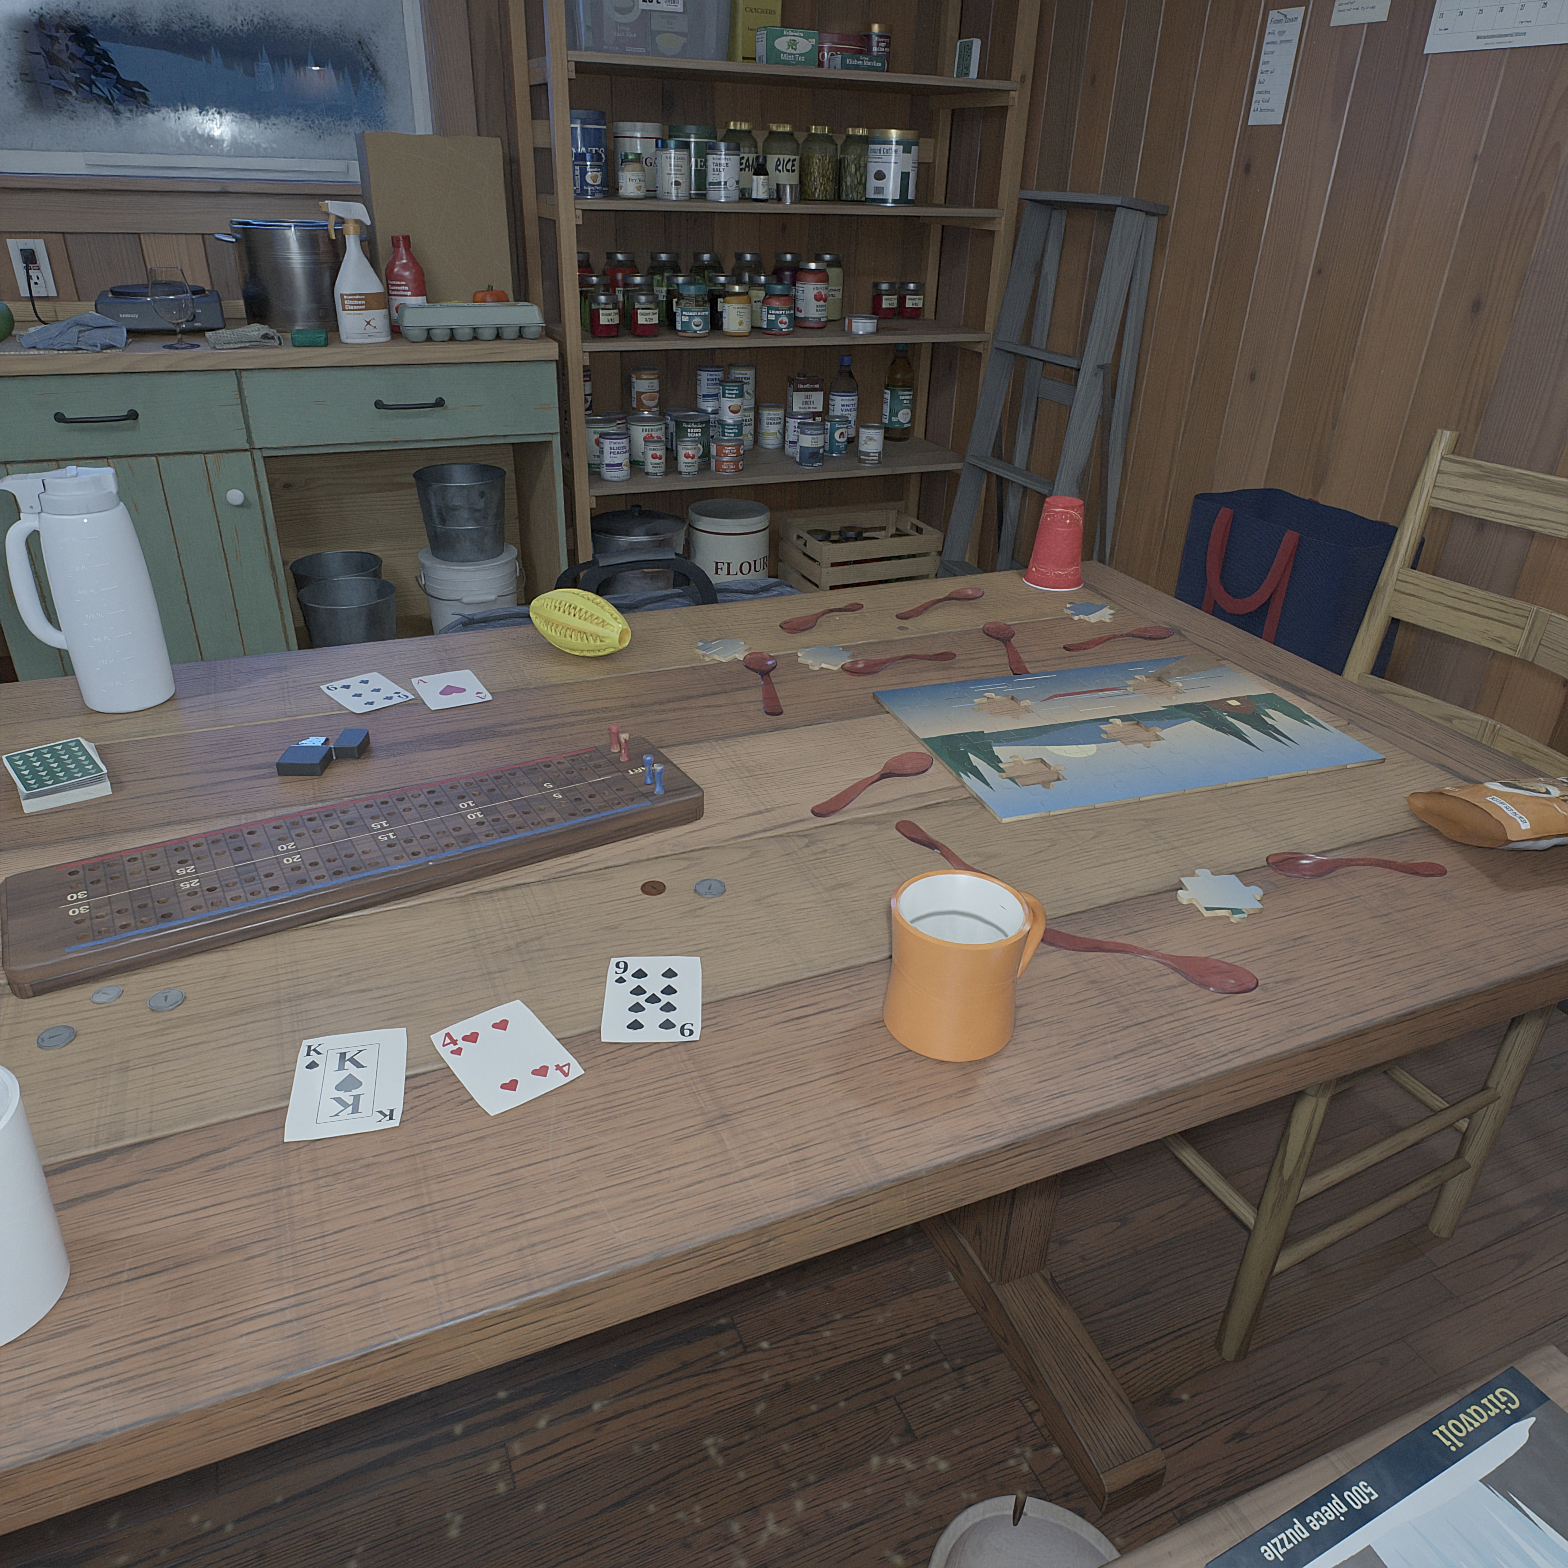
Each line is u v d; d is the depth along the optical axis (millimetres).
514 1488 1228
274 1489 1219
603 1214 603
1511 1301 1475
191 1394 509
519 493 3159
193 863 840
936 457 3313
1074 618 1431
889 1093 688
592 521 3151
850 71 2679
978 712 1164
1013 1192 1295
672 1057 710
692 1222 600
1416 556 1902
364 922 824
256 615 2589
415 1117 659
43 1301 535
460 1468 1245
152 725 1091
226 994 750
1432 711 1480
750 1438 1285
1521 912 882
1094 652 1336
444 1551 1171
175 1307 547
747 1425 1298
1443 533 2077
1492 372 1947
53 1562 1150
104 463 2341
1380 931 854
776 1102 679
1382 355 2131
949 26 3078
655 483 2944
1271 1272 1315
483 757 1055
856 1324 1415
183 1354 526
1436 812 1001
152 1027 719
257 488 2490
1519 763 1112
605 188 2828
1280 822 995
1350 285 2167
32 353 2211
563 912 843
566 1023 735
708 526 3220
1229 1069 717
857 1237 639
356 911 835
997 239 3030
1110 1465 1221
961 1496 1236
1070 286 2896
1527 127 1830
